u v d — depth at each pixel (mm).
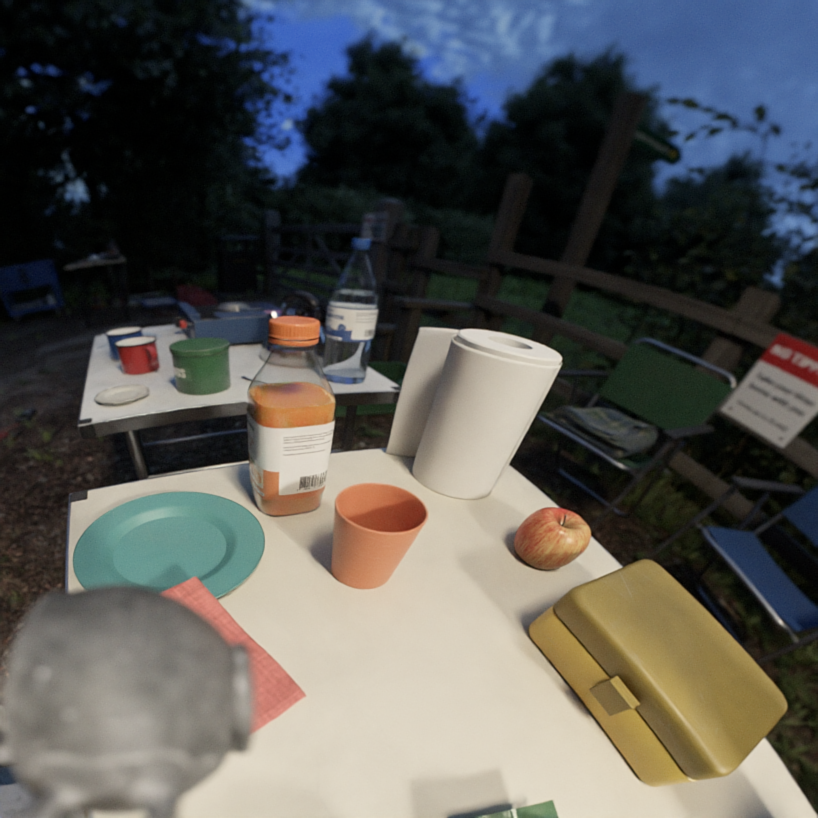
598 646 270
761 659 712
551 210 8884
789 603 731
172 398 667
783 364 784
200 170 3868
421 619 359
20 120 2385
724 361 990
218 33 1608
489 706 301
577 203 7926
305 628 351
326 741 284
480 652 336
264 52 1812
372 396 714
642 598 282
